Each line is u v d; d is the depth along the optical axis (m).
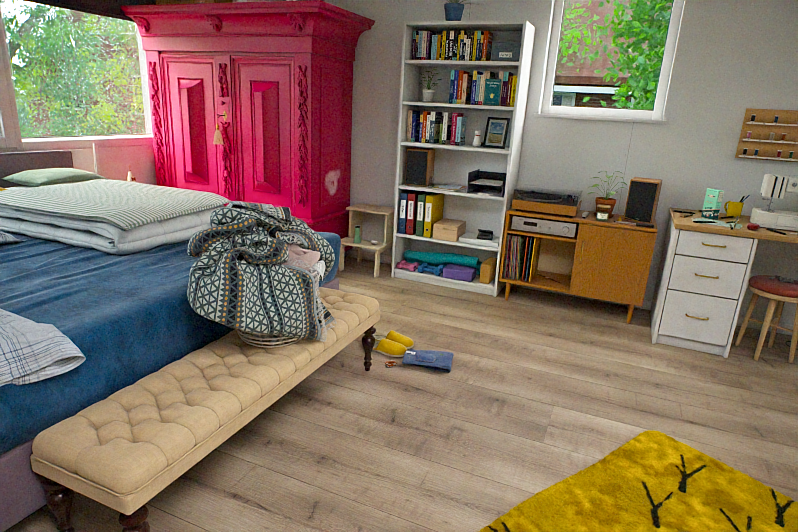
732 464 2.099
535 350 3.011
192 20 3.861
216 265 1.802
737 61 3.191
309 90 3.696
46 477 1.448
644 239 3.252
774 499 1.899
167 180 4.444
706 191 3.428
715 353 3.090
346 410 2.324
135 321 1.740
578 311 3.646
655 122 3.426
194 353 1.927
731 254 2.901
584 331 3.314
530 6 3.570
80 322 1.654
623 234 3.293
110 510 1.700
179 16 3.850
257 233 1.856
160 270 2.192
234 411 1.653
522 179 3.881
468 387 2.571
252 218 1.836
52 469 1.419
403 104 3.782
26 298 1.811
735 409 2.504
